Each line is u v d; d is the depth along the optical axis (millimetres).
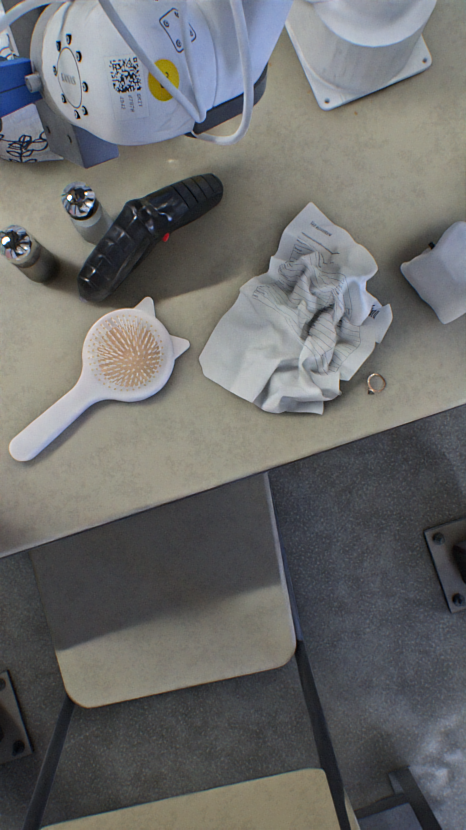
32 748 1301
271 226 596
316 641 1312
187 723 1306
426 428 1331
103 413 589
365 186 598
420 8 527
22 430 589
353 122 600
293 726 1305
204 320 593
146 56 288
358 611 1315
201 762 1302
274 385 568
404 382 590
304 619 1314
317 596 1316
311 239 595
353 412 589
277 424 588
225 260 595
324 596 1316
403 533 1322
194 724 1306
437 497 1325
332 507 1324
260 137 600
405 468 1327
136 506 585
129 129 325
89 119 331
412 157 599
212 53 331
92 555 855
